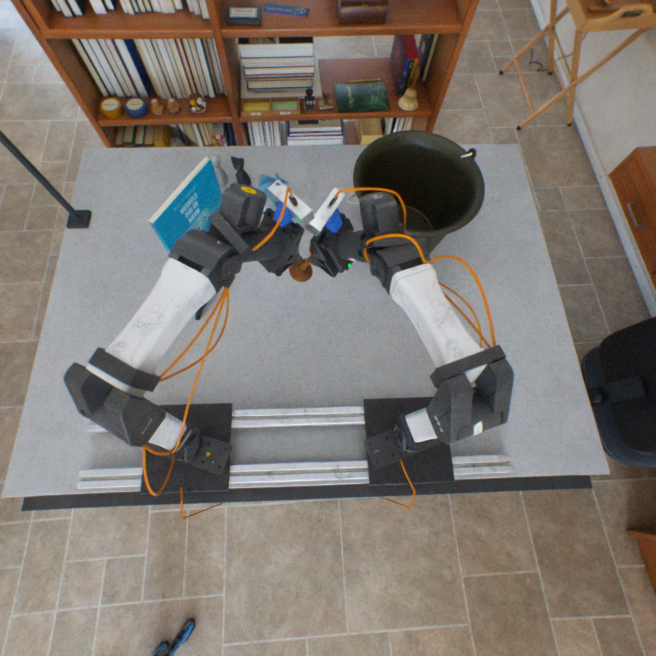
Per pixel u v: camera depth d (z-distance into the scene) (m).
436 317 0.534
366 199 0.631
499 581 1.603
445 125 2.480
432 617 1.556
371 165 0.995
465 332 0.523
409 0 1.296
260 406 0.971
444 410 0.512
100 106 1.496
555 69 2.529
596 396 1.292
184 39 1.360
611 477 1.754
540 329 1.056
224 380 0.992
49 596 1.561
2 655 1.498
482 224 1.173
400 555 1.629
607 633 1.553
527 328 1.057
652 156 1.389
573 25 2.516
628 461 1.350
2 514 1.659
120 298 1.066
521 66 2.684
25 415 0.952
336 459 0.930
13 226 2.157
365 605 1.565
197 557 1.614
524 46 2.755
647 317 2.034
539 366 1.020
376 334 1.042
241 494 0.902
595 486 1.739
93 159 1.232
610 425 1.380
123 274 1.092
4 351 1.907
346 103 1.550
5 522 1.650
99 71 1.465
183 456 0.808
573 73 2.158
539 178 2.344
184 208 0.916
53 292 1.069
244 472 0.885
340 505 1.693
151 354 0.500
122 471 0.874
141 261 1.107
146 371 0.503
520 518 1.687
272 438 0.944
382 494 0.907
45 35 1.222
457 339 0.515
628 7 1.809
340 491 0.908
